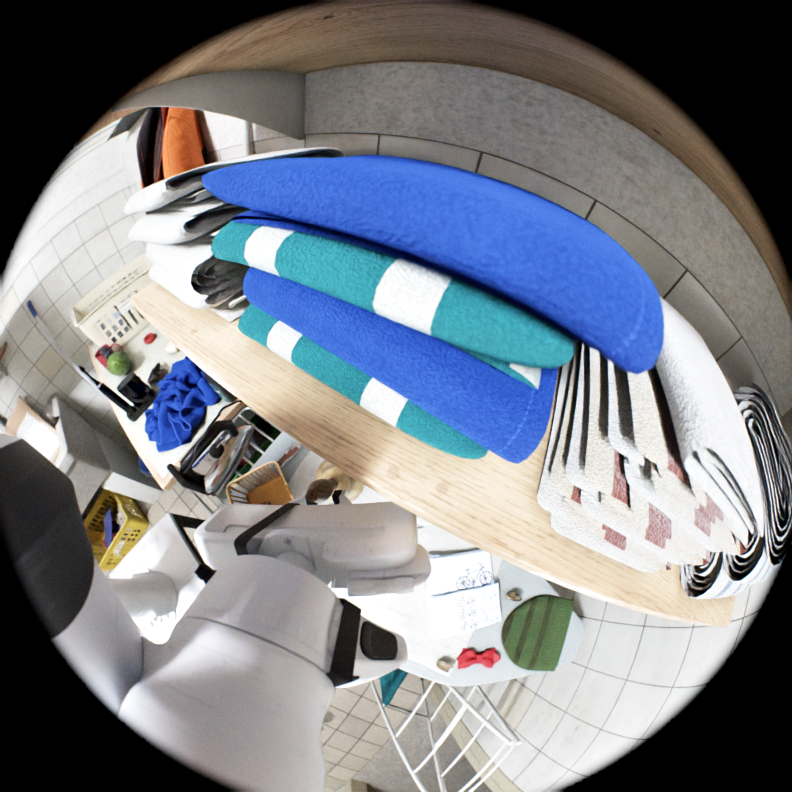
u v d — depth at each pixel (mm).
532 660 357
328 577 149
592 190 155
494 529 145
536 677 425
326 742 532
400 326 127
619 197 141
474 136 171
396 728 642
